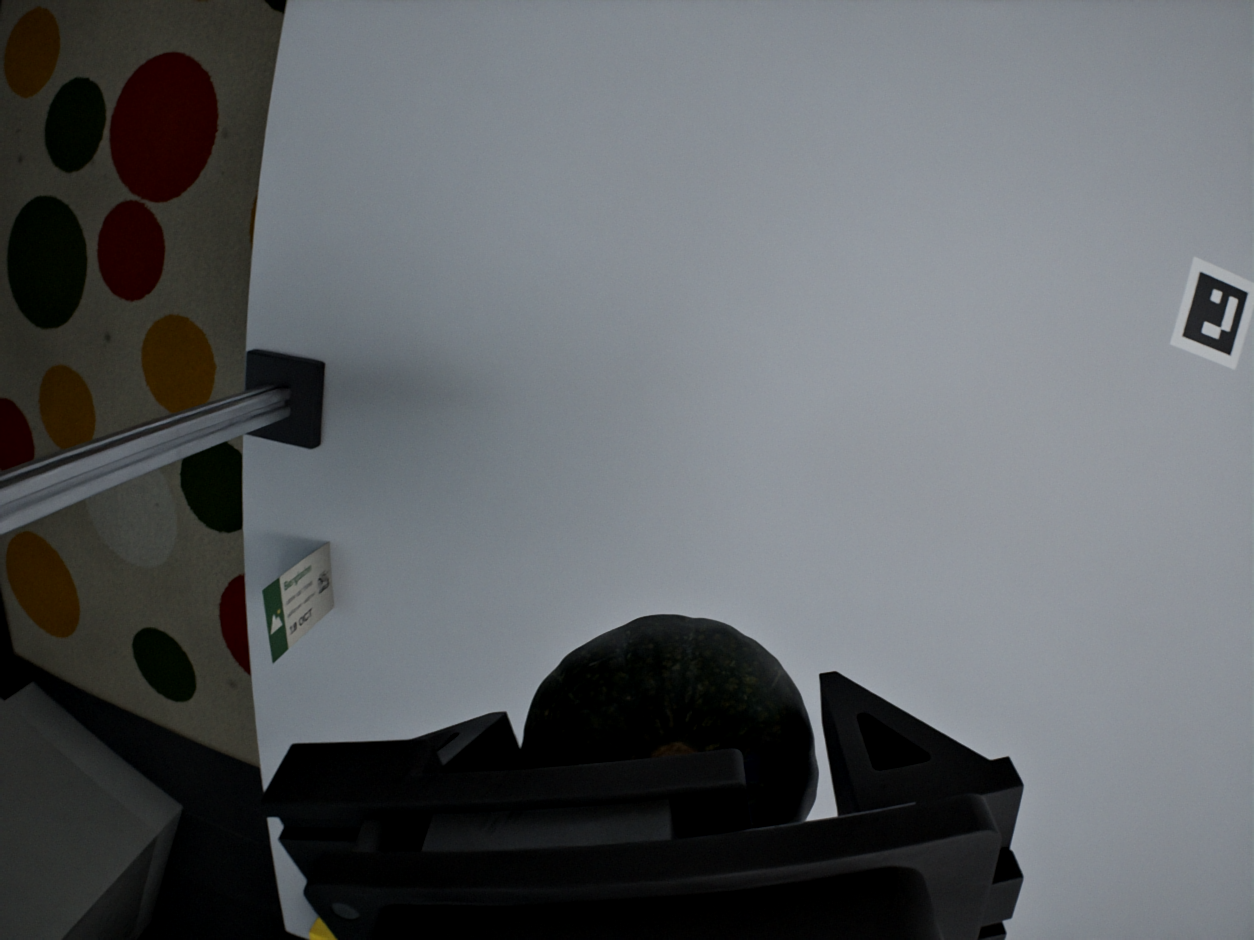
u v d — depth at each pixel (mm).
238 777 1535
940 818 88
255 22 1051
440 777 112
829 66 370
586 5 374
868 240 395
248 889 1668
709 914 85
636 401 436
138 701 1505
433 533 476
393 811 108
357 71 397
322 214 424
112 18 1064
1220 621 431
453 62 391
